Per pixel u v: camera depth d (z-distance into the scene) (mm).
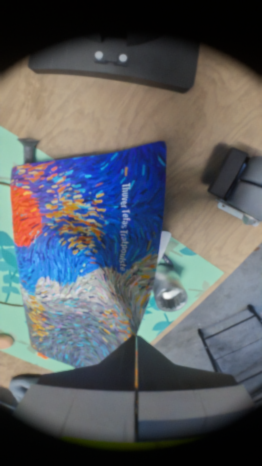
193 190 192
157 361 80
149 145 121
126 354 89
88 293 160
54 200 154
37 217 158
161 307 200
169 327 280
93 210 148
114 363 79
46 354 206
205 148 175
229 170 147
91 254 153
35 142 153
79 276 162
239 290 1417
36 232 162
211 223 209
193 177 186
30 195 154
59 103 152
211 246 222
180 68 132
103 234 145
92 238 151
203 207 200
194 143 172
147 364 78
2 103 147
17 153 167
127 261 130
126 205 132
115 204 138
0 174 174
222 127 166
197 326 1569
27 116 155
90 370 72
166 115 161
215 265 234
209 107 159
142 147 124
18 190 154
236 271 1334
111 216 140
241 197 139
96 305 156
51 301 179
